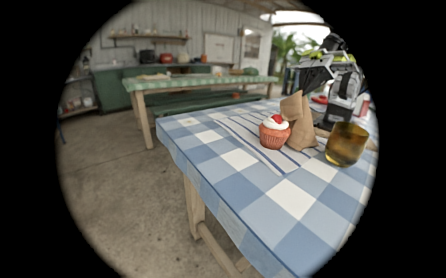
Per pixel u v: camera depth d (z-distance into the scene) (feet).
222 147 1.116
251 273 2.200
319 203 0.670
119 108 9.319
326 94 3.892
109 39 8.343
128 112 9.344
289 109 1.047
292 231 0.551
